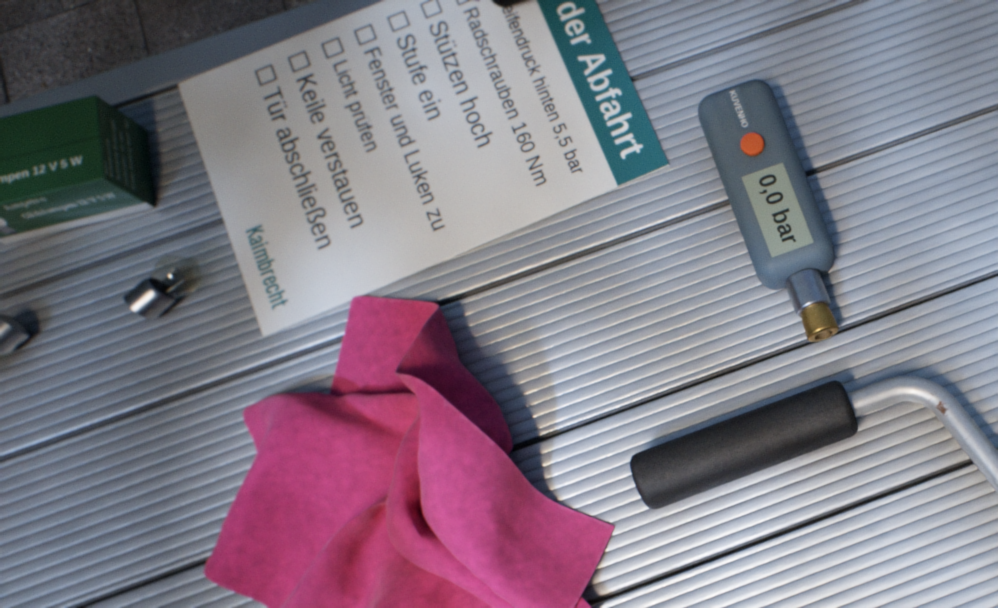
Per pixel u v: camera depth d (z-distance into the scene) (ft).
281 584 1.322
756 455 1.273
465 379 1.315
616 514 1.340
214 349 1.404
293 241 1.430
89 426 1.390
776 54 1.480
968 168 1.434
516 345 1.394
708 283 1.407
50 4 3.424
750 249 1.340
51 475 1.371
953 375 1.370
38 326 1.417
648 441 1.361
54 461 1.375
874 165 1.439
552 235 1.428
